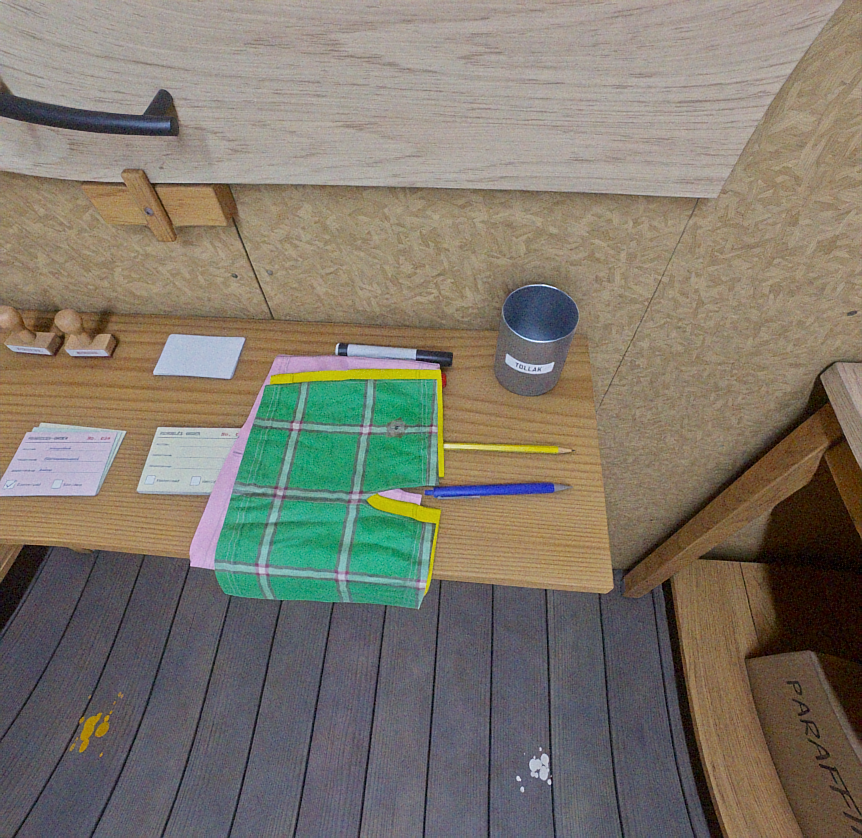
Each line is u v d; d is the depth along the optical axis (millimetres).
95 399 557
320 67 338
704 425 723
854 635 1055
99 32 340
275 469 498
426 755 1146
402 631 1285
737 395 656
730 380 632
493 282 530
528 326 552
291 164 401
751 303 521
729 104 337
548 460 502
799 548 1099
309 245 510
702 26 306
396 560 448
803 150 391
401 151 385
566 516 472
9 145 414
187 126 381
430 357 554
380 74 339
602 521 469
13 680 1261
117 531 478
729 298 519
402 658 1253
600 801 1096
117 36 339
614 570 1346
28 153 417
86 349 573
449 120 361
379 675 1235
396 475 491
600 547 457
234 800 1116
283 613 1315
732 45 313
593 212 450
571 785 1110
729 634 1054
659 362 615
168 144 394
